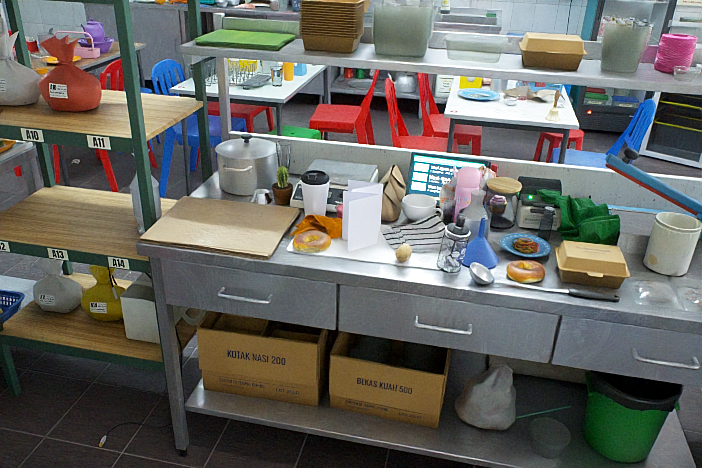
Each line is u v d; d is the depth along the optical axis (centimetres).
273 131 389.1
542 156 496.6
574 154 372.0
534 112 337.2
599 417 184.1
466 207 179.2
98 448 214.2
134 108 168.5
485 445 190.9
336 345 197.9
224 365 200.0
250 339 194.8
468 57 178.5
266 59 177.1
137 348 216.1
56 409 229.9
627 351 153.6
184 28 587.2
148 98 209.8
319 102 596.0
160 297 181.3
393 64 170.0
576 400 210.3
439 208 192.9
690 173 472.6
